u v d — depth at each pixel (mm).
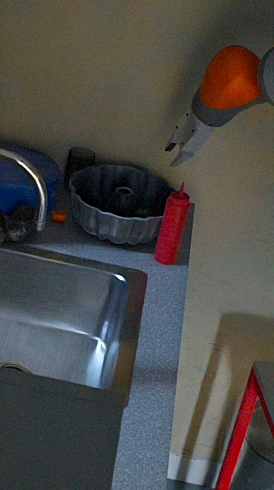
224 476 2942
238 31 3000
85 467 912
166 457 2349
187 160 3179
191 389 3528
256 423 3364
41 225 2544
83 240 2958
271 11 2969
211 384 3514
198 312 3400
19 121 3166
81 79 3096
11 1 3012
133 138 3162
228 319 3403
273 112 3095
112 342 2821
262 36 3001
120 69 3074
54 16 3021
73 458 918
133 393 2496
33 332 2899
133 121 3139
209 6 2976
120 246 2968
